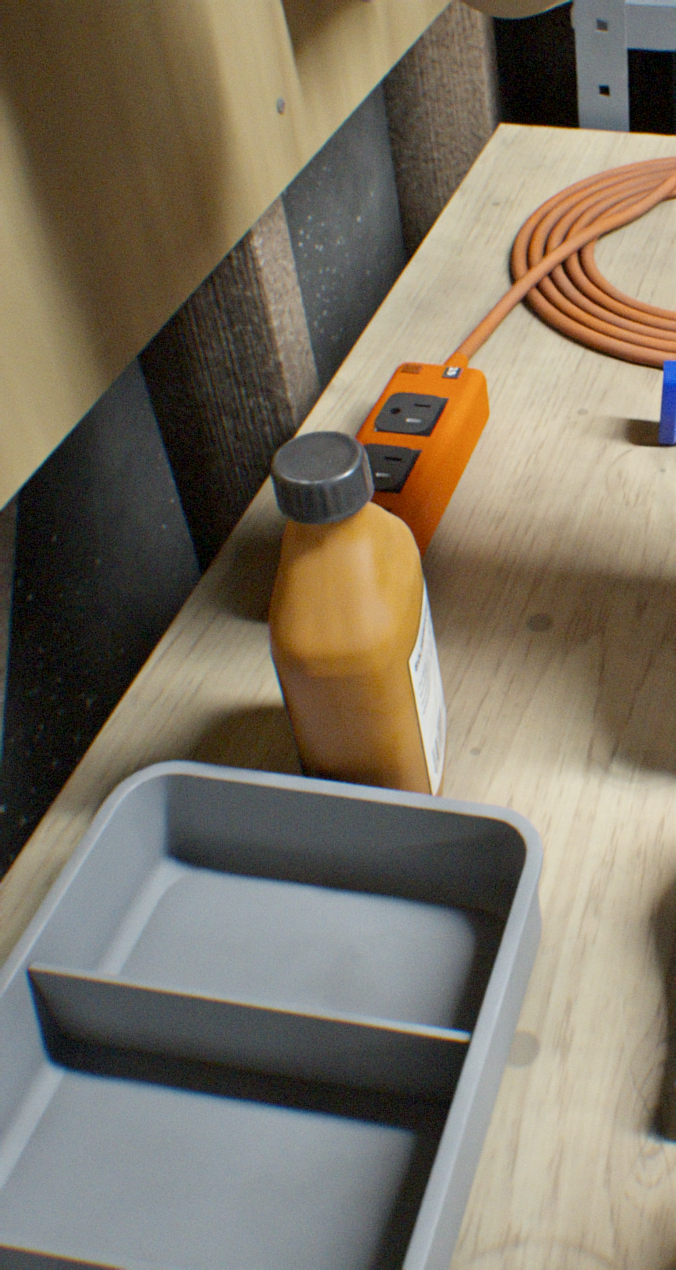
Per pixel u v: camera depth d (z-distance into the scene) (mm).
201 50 579
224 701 562
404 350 775
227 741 545
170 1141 415
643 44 987
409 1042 402
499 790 525
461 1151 384
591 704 560
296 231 937
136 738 546
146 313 556
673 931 476
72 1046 438
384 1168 408
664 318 790
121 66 520
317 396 786
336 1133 417
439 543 641
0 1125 410
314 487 422
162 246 564
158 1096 426
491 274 844
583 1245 394
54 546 688
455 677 572
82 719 731
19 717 674
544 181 948
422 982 457
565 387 745
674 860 499
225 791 473
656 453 697
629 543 641
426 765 492
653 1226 398
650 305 797
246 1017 410
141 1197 402
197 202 589
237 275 702
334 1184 405
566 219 884
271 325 719
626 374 755
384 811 464
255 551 637
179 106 566
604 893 488
